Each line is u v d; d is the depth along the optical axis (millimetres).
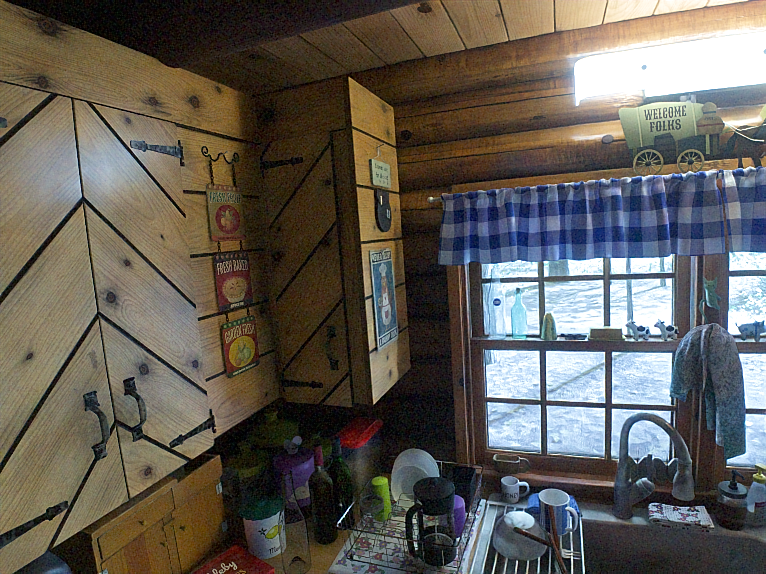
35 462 712
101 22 958
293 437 1667
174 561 1170
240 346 1241
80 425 789
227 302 1196
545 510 1281
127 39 946
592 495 1457
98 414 801
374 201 1349
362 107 1280
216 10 861
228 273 1202
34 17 723
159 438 955
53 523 732
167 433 975
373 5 814
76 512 772
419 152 1542
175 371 1009
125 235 891
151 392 940
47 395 738
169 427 981
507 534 1223
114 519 999
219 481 1348
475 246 1469
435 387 1622
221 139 1195
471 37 1357
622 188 1268
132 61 914
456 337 1547
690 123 1202
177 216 1020
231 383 1212
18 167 700
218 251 1174
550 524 1275
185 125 1056
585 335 1497
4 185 680
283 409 1870
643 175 1257
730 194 1153
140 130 926
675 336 1366
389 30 1273
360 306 1277
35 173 725
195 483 1243
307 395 1359
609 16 1248
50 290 748
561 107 1357
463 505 1300
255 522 1272
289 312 1341
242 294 1255
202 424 1072
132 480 886
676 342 1355
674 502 1369
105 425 805
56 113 758
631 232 1285
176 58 972
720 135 1180
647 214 1240
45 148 741
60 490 748
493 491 1560
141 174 929
